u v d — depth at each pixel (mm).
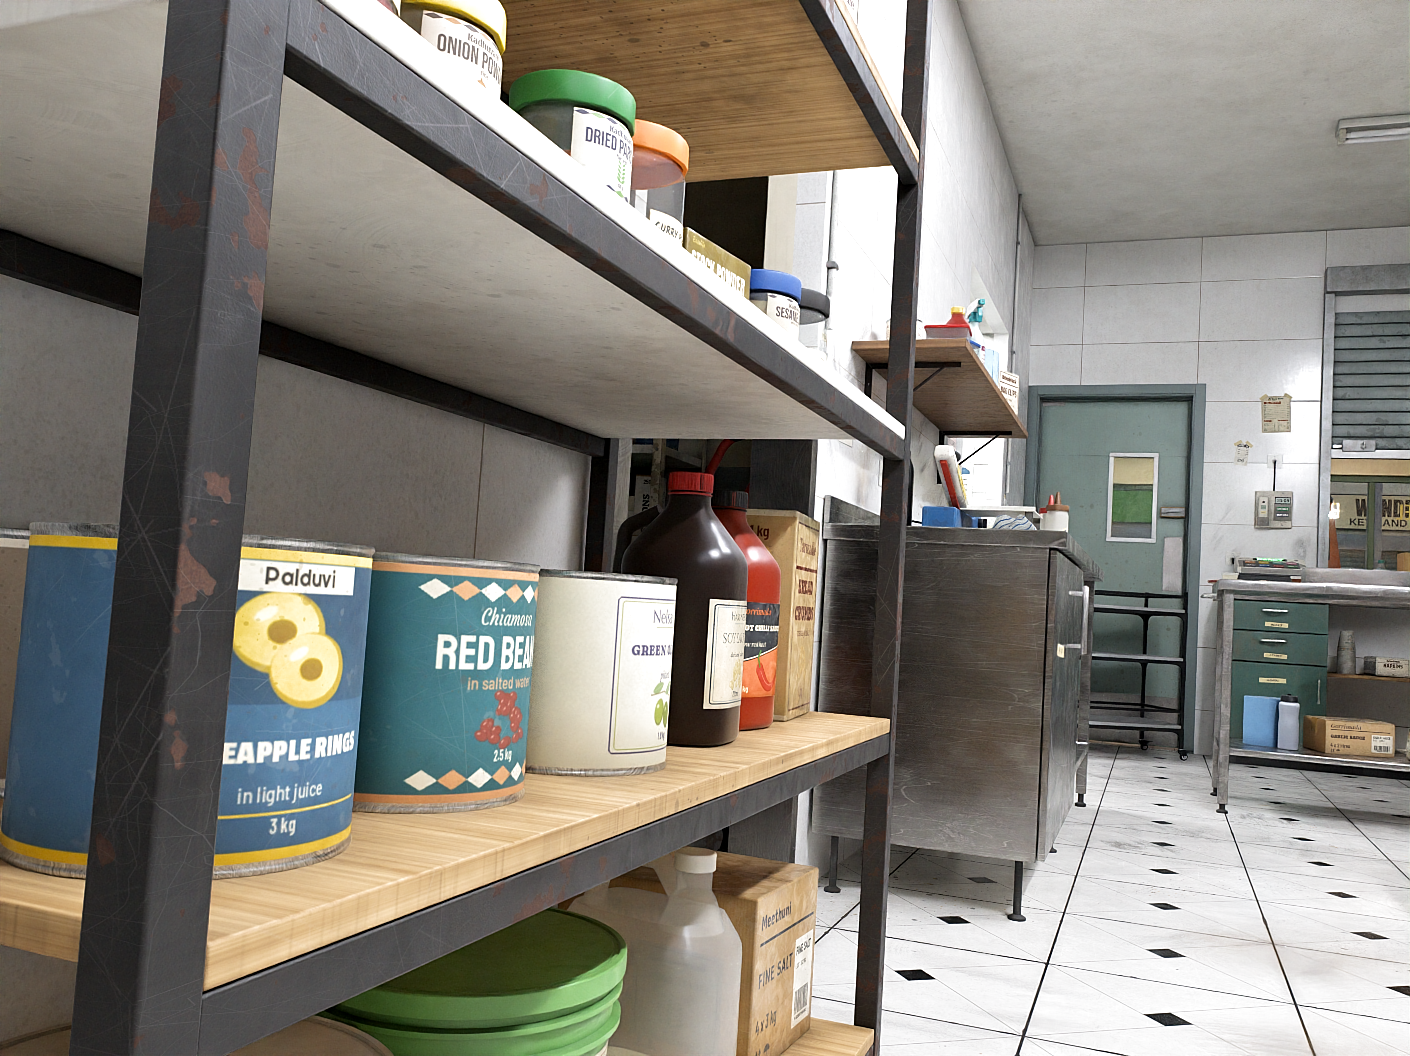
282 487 1103
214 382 408
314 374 1139
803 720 1388
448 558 688
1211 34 4466
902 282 1526
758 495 2793
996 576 2703
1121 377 6861
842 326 2977
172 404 403
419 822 652
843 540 2844
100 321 909
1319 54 4568
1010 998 2099
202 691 408
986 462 6067
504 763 718
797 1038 1402
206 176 406
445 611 687
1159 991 2194
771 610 1265
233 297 415
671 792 816
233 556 420
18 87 558
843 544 2843
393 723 675
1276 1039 1971
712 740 1069
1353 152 5461
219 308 409
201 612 406
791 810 2699
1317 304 6512
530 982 850
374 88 487
